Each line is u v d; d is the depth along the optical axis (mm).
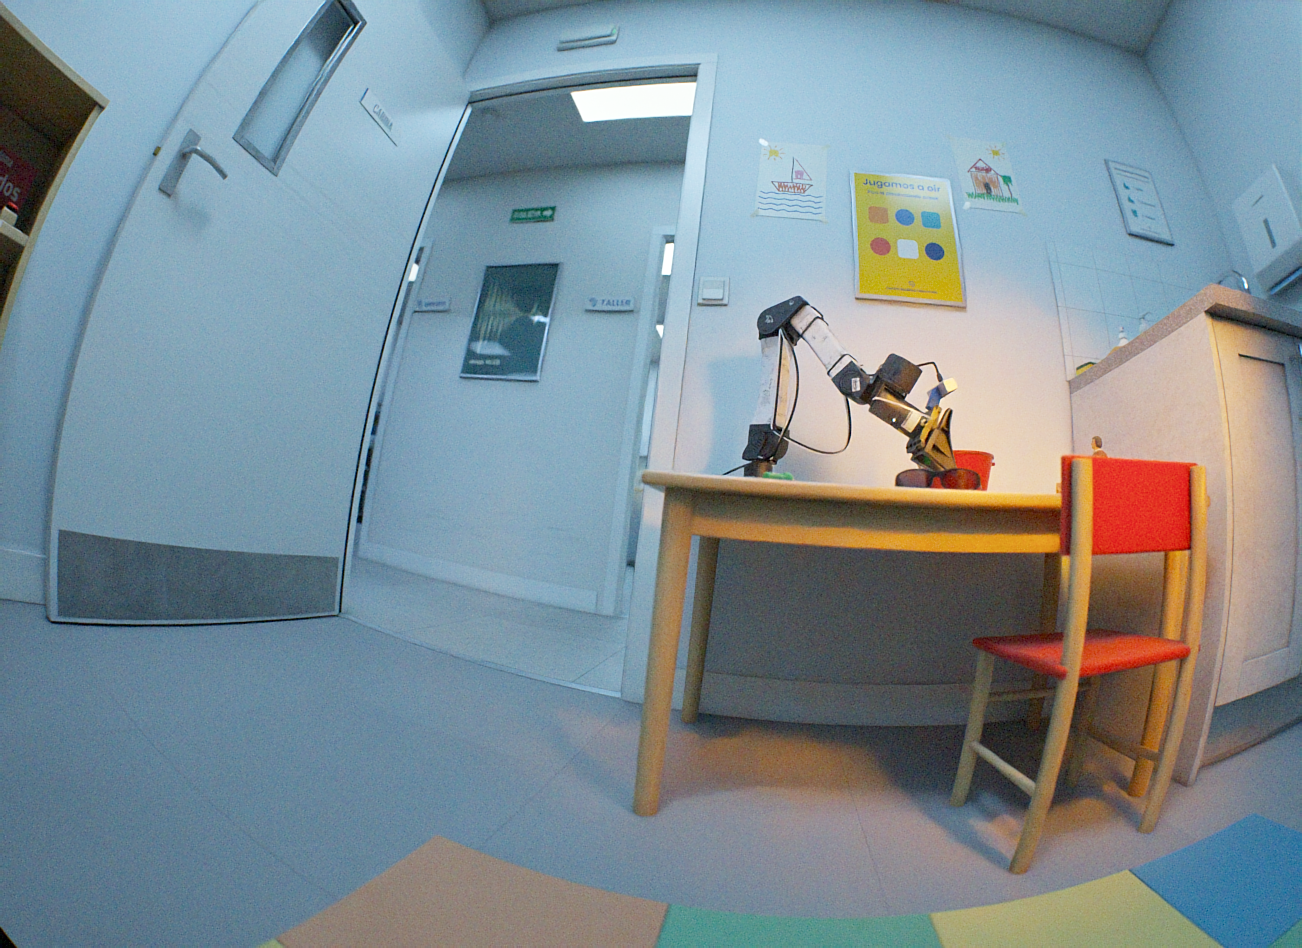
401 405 2954
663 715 672
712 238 1488
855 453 1271
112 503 633
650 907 402
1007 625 1089
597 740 913
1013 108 1455
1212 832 275
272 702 666
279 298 1121
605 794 687
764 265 1440
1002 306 1296
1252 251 958
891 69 1568
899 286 1347
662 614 705
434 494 2768
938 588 1150
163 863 182
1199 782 422
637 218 2998
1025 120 1435
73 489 531
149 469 741
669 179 3038
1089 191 1332
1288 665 419
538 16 1965
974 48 1551
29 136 333
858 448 1273
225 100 789
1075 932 235
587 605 2470
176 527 810
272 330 1111
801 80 1606
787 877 477
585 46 1829
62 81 290
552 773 733
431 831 476
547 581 2544
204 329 886
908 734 1003
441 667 1182
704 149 1565
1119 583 855
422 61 1504
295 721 636
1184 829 323
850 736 1013
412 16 1372
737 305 1422
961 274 1326
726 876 481
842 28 1657
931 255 1354
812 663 1157
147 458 736
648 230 2963
